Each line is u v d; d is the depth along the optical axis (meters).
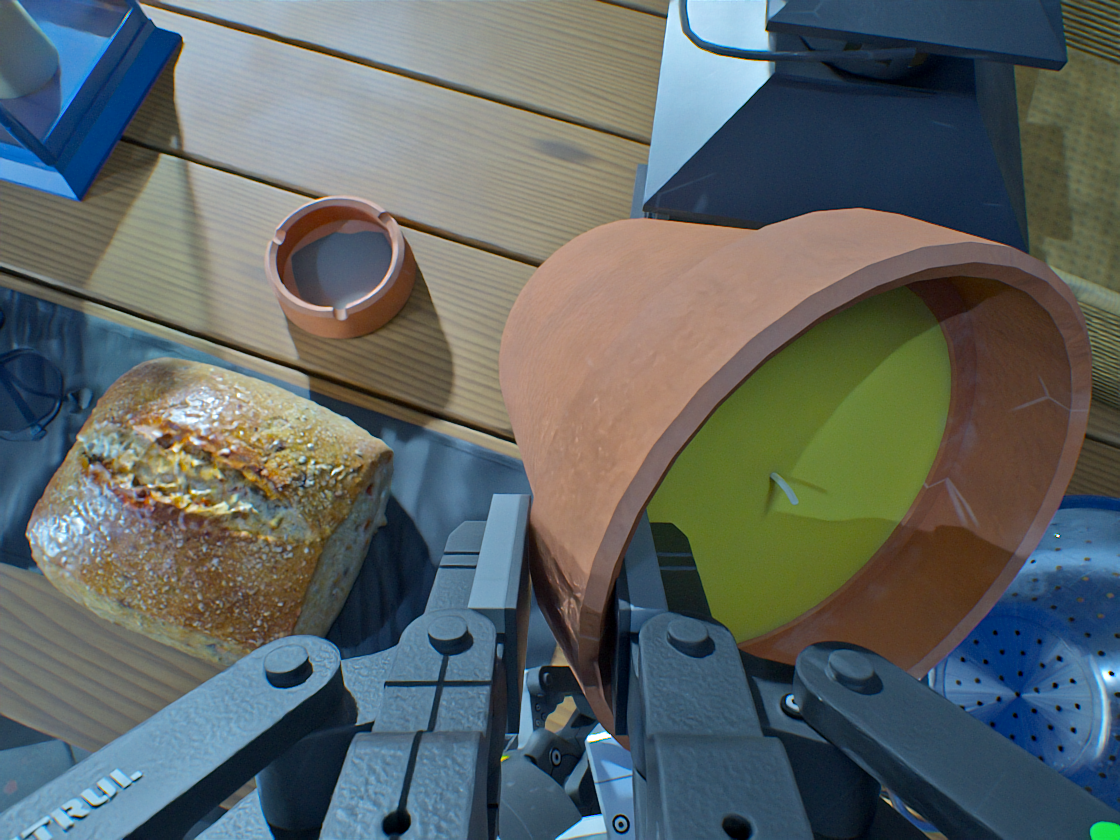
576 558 0.102
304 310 0.492
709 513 0.139
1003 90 0.332
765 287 0.096
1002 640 0.443
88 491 0.387
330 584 0.413
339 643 0.454
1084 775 0.417
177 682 0.445
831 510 0.154
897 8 0.256
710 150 0.313
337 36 0.619
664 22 0.629
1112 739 0.422
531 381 0.149
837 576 0.164
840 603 0.167
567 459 0.108
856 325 0.130
